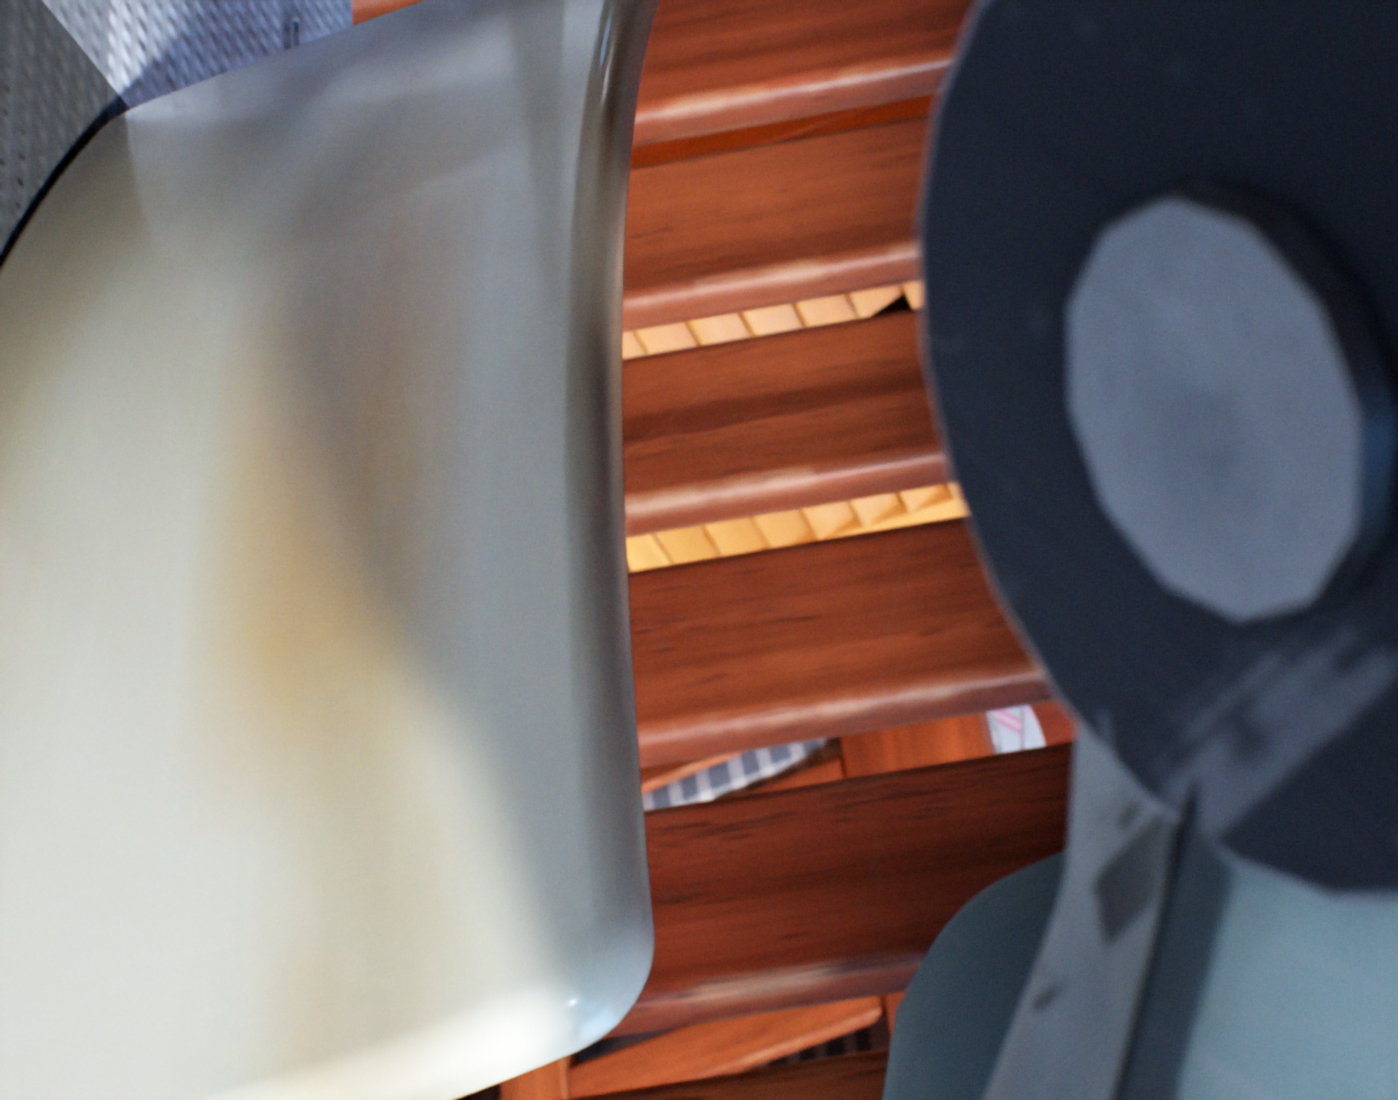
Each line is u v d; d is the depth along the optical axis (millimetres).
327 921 118
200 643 132
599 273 142
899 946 508
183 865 123
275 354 147
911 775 530
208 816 124
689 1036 1792
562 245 144
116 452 145
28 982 122
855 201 622
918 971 94
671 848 528
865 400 587
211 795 125
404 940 116
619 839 116
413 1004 114
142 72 205
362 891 119
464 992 114
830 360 595
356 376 142
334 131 167
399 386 140
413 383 140
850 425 584
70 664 134
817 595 558
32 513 144
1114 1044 50
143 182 173
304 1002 116
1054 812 520
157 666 132
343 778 123
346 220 155
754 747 549
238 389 145
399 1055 114
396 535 132
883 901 514
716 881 522
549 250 144
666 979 511
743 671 550
